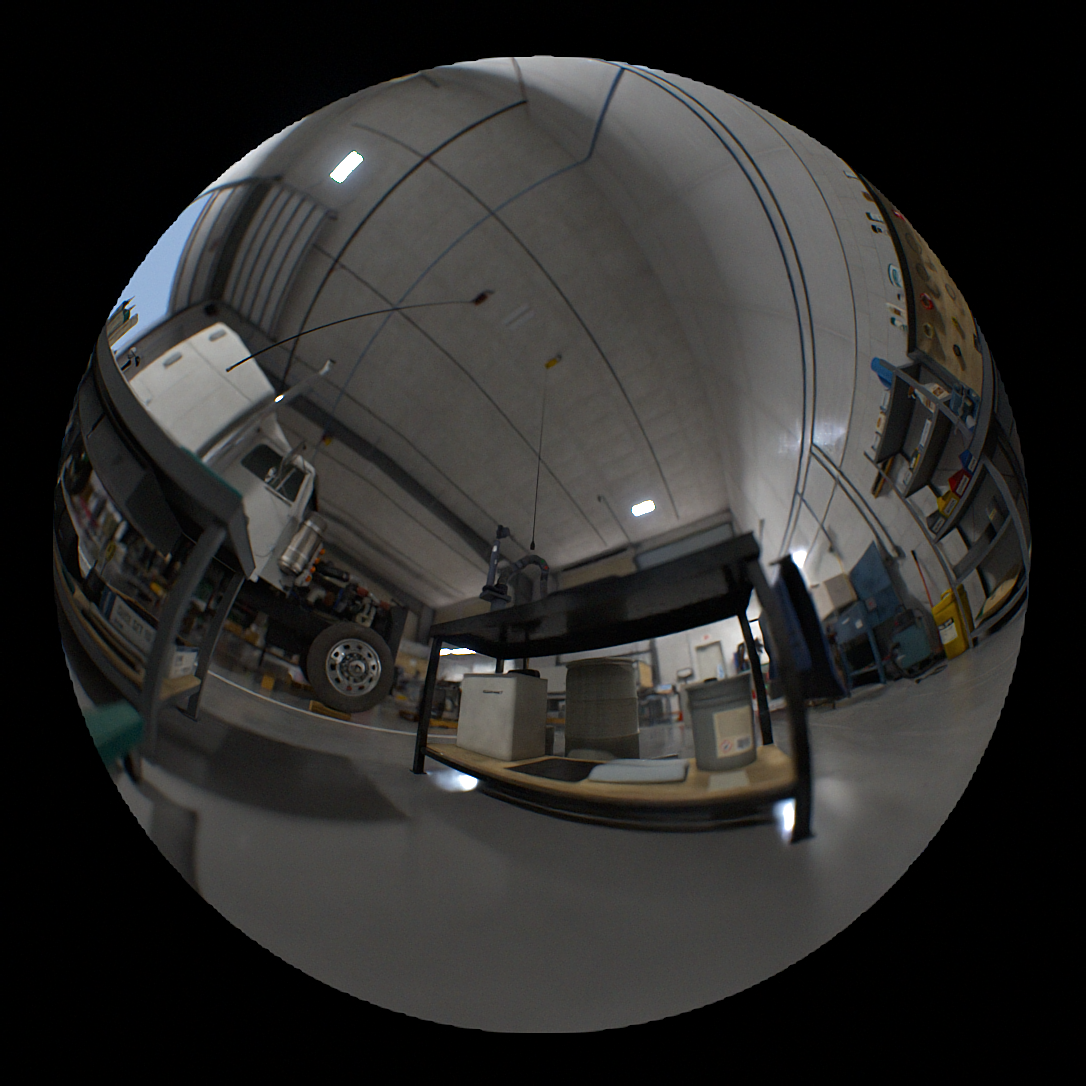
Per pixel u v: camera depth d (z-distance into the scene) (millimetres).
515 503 9075
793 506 3231
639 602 1126
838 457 1610
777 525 4222
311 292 2651
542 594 1654
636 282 3506
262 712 824
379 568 13820
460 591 14694
